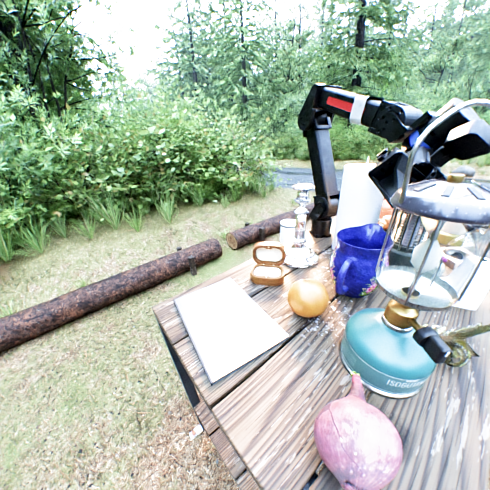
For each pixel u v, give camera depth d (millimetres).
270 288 428
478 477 146
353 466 136
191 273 1592
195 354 299
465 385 217
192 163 3020
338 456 144
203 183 2696
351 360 246
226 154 3014
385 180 310
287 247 542
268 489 162
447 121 274
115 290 1270
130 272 1353
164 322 362
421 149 311
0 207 1643
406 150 338
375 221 463
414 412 202
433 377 232
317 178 576
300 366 269
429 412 199
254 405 230
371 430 144
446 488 144
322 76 8772
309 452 184
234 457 463
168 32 15617
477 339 268
